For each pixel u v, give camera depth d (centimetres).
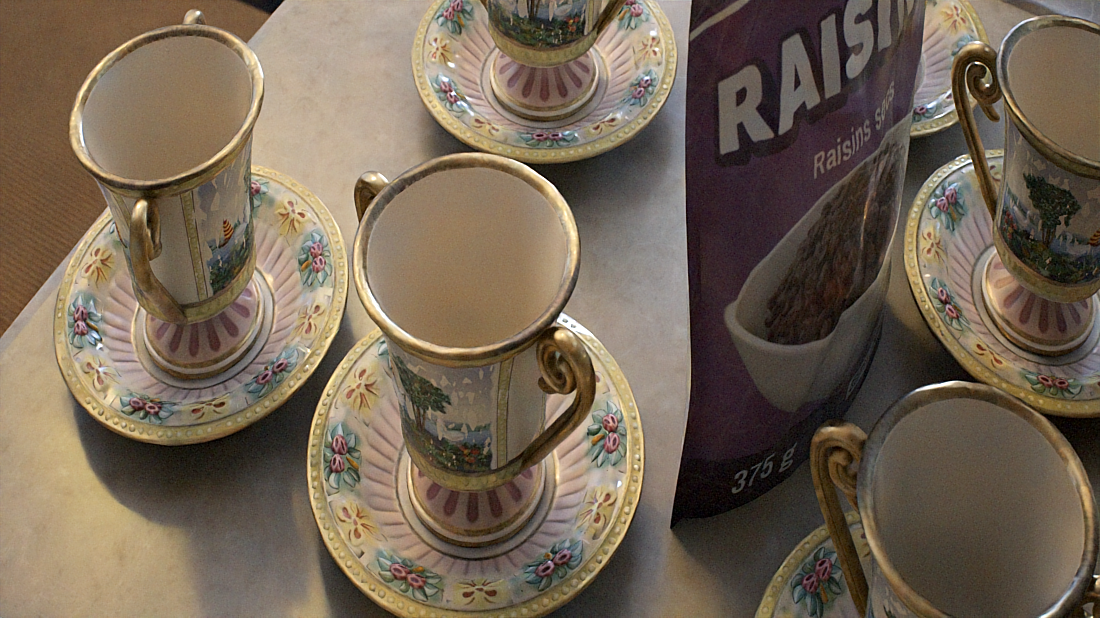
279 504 45.6
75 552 44.2
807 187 39.4
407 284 42.5
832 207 40.5
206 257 45.1
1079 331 48.7
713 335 41.1
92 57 213.0
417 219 42.3
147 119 46.9
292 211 51.1
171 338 48.1
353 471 44.4
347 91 58.2
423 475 44.7
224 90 46.6
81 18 219.4
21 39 216.5
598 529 42.7
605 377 46.4
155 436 44.9
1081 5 61.9
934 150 56.1
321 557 44.3
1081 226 44.8
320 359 46.9
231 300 46.9
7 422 47.5
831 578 41.8
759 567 44.1
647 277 51.8
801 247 40.2
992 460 37.2
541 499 44.9
